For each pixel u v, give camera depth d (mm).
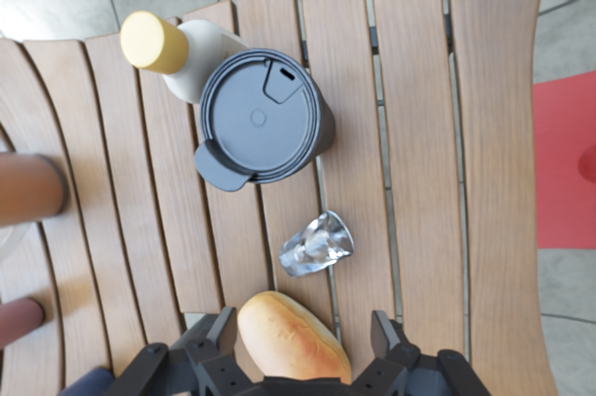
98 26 1215
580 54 858
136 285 421
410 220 318
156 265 406
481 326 316
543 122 883
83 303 453
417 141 305
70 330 465
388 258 330
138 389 107
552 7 859
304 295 360
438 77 292
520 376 315
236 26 339
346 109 317
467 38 280
